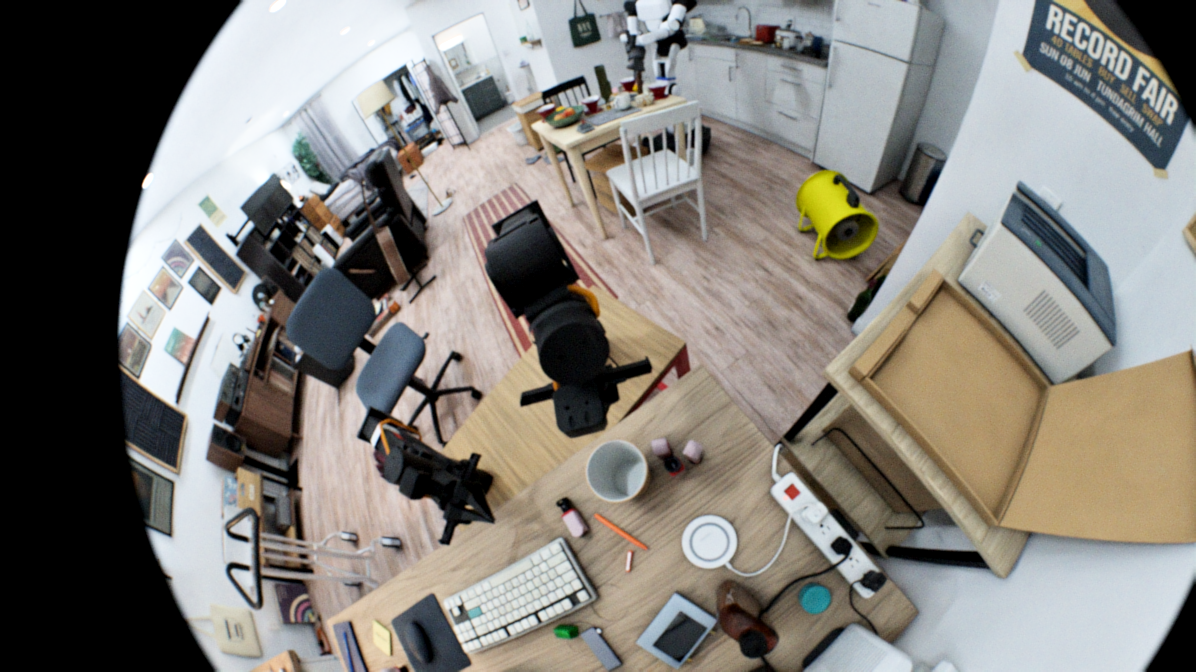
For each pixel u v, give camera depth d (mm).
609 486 521
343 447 1431
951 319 465
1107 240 272
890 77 1221
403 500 1248
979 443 354
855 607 395
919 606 389
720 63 2207
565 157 2205
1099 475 152
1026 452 314
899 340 459
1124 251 230
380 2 951
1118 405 166
